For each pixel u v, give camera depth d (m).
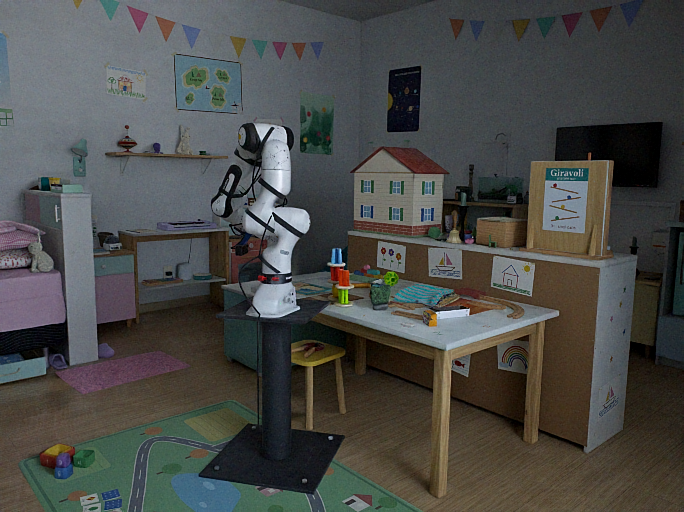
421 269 2.910
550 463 2.235
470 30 4.791
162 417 2.605
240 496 1.970
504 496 2.000
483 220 2.691
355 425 2.549
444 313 2.176
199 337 3.878
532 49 4.382
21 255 3.253
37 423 2.527
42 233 3.329
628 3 3.820
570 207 2.374
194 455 2.251
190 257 4.781
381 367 3.191
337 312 2.256
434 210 3.076
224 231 4.635
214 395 2.871
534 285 2.434
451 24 4.914
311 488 2.004
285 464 2.166
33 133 3.896
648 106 3.789
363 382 3.079
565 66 4.196
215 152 4.831
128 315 4.053
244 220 2.086
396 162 3.017
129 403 2.758
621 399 2.498
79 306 3.275
